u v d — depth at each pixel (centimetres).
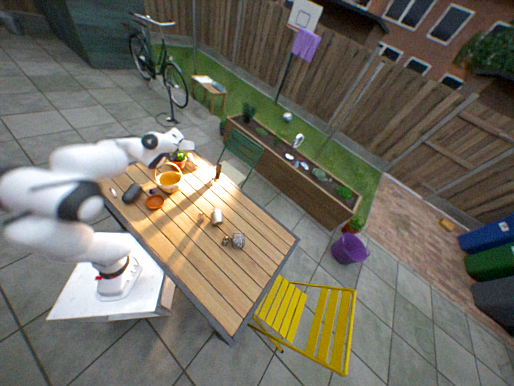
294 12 344.1
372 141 394.5
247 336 140.5
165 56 271.8
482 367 185.2
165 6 453.4
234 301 91.5
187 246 101.7
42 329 110.7
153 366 115.3
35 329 109.8
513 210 311.9
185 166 140.1
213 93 303.8
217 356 127.7
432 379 162.7
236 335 82.9
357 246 217.0
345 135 426.8
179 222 109.3
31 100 223.8
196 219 114.1
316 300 175.6
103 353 112.3
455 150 319.4
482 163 307.8
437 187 363.3
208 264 99.0
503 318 221.6
